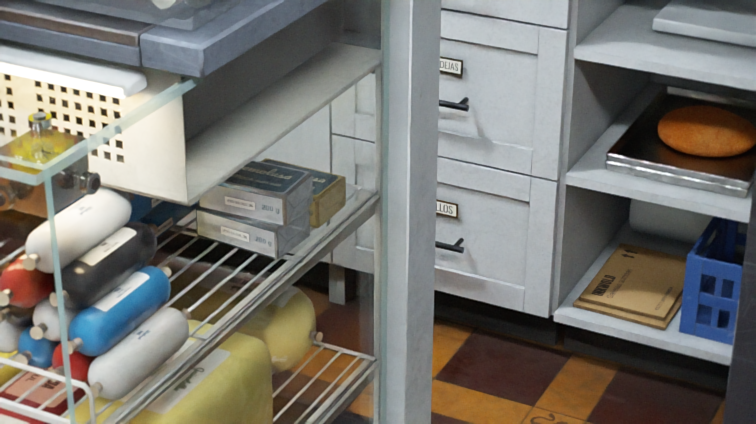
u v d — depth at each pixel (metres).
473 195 2.847
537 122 2.713
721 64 2.569
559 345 2.983
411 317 1.732
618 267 2.983
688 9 2.726
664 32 2.702
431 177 1.697
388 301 1.721
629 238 3.127
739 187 2.651
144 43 1.229
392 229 1.678
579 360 2.937
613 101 2.923
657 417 2.770
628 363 2.920
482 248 2.887
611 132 2.905
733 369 0.781
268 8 1.290
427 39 1.606
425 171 1.678
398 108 1.609
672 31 2.677
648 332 2.805
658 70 2.577
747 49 2.631
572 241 2.874
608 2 2.759
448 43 2.738
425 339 1.787
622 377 2.885
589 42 2.656
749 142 2.772
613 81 2.895
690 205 2.654
